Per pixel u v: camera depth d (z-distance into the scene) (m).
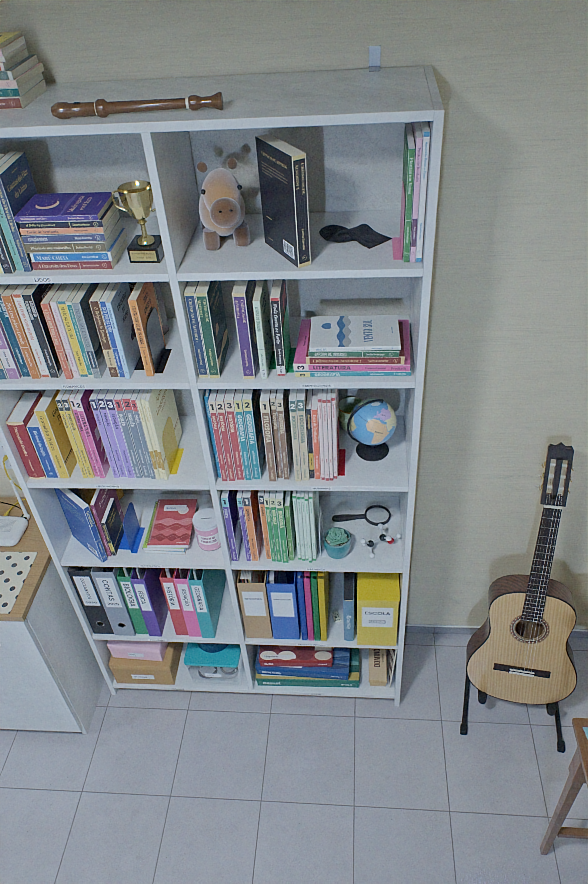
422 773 2.410
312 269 1.475
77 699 2.500
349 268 1.468
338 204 1.684
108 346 1.669
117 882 2.215
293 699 2.645
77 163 1.668
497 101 1.528
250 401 1.742
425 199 1.382
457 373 2.000
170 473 1.956
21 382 1.734
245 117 1.283
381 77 1.433
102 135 1.621
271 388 1.681
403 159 1.478
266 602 2.267
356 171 1.630
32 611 2.153
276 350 1.641
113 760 2.511
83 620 2.384
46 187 1.713
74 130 1.317
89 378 1.730
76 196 1.532
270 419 1.766
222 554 2.172
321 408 1.738
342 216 1.672
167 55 1.518
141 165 1.659
